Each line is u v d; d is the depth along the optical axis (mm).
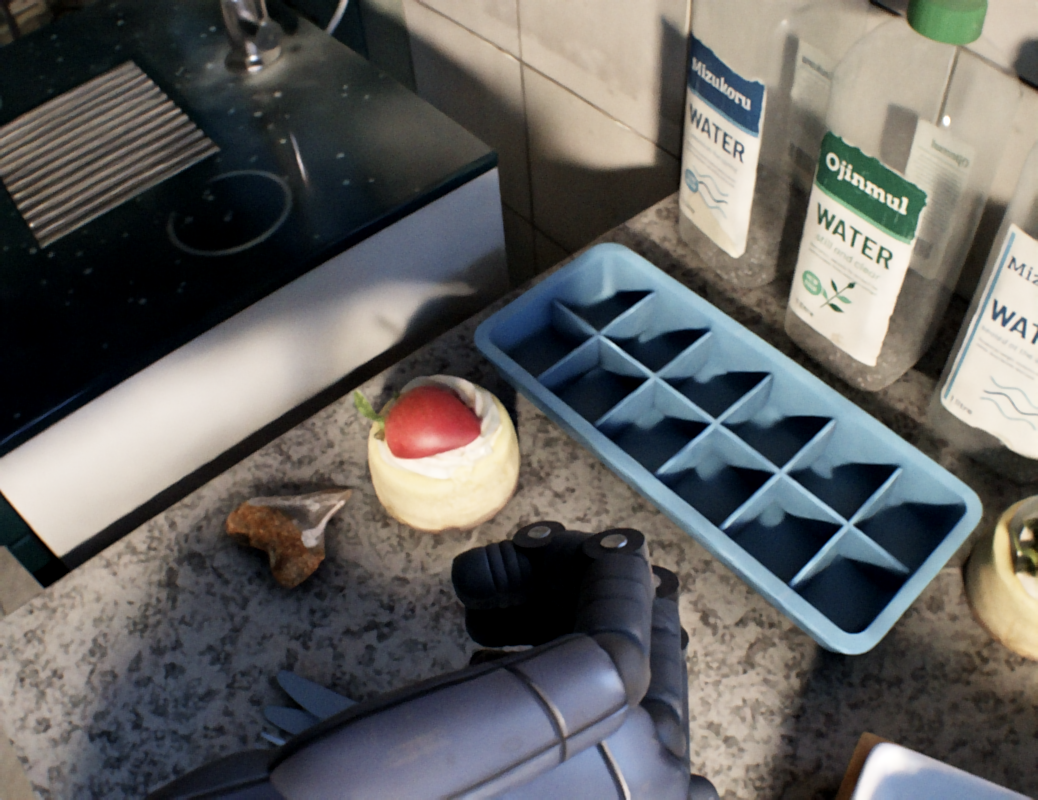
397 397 483
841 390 532
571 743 156
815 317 521
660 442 514
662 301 552
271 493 510
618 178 813
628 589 184
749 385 528
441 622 458
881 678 425
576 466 511
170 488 546
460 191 557
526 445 521
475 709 151
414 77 1019
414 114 582
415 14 936
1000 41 449
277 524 481
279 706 434
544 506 496
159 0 716
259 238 517
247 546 490
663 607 208
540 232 984
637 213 819
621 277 570
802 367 544
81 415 469
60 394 455
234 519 487
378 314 576
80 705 436
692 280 593
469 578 210
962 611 442
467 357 563
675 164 738
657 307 558
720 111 505
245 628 460
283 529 479
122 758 418
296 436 534
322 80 615
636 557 196
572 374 535
